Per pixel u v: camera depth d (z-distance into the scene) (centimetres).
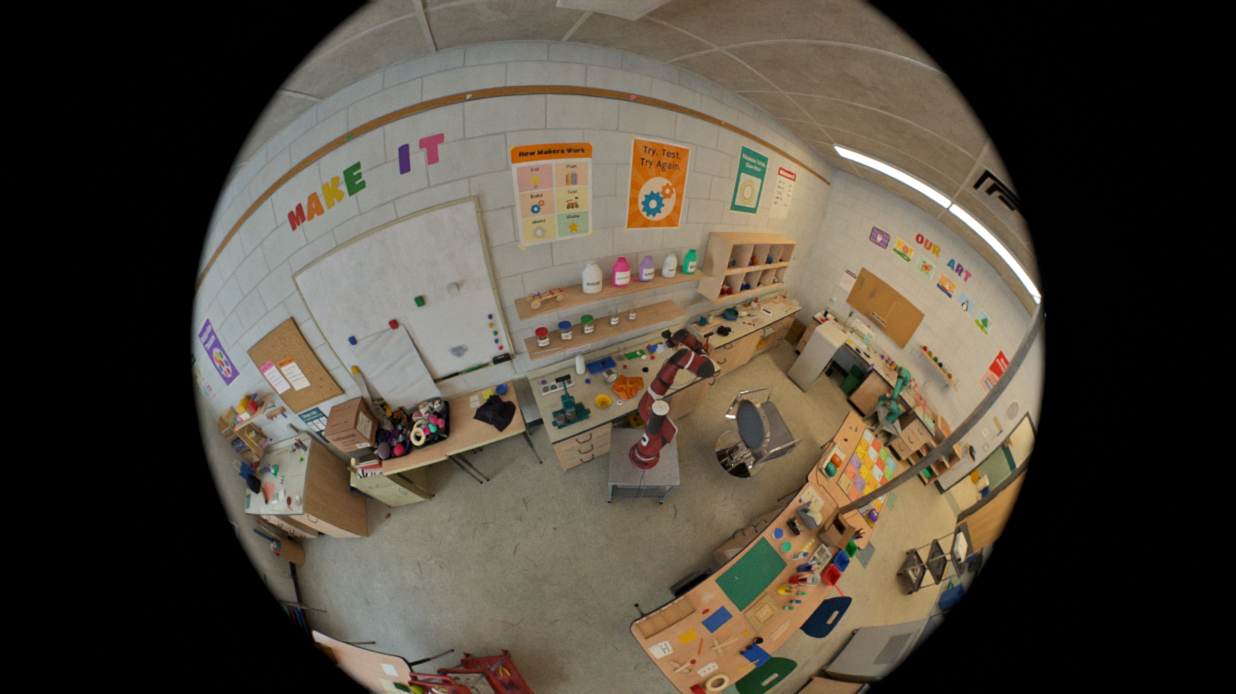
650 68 77.9
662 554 146.4
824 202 234.4
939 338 131.4
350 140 36.6
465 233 101.3
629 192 130.6
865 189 175.0
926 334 151.4
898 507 122.7
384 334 103.3
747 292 217.9
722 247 174.4
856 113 48.7
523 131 83.0
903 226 145.4
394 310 100.9
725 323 246.8
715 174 145.5
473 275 117.3
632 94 87.5
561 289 151.3
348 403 102.7
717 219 175.0
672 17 32.0
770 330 297.5
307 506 51.1
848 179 191.1
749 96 97.5
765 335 288.3
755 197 176.1
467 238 103.4
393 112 42.1
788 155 156.1
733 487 188.0
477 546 135.5
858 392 234.4
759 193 174.9
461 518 150.6
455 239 100.2
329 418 89.0
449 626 71.7
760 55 43.3
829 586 61.8
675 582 127.6
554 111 81.7
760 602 68.1
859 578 83.4
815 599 58.6
